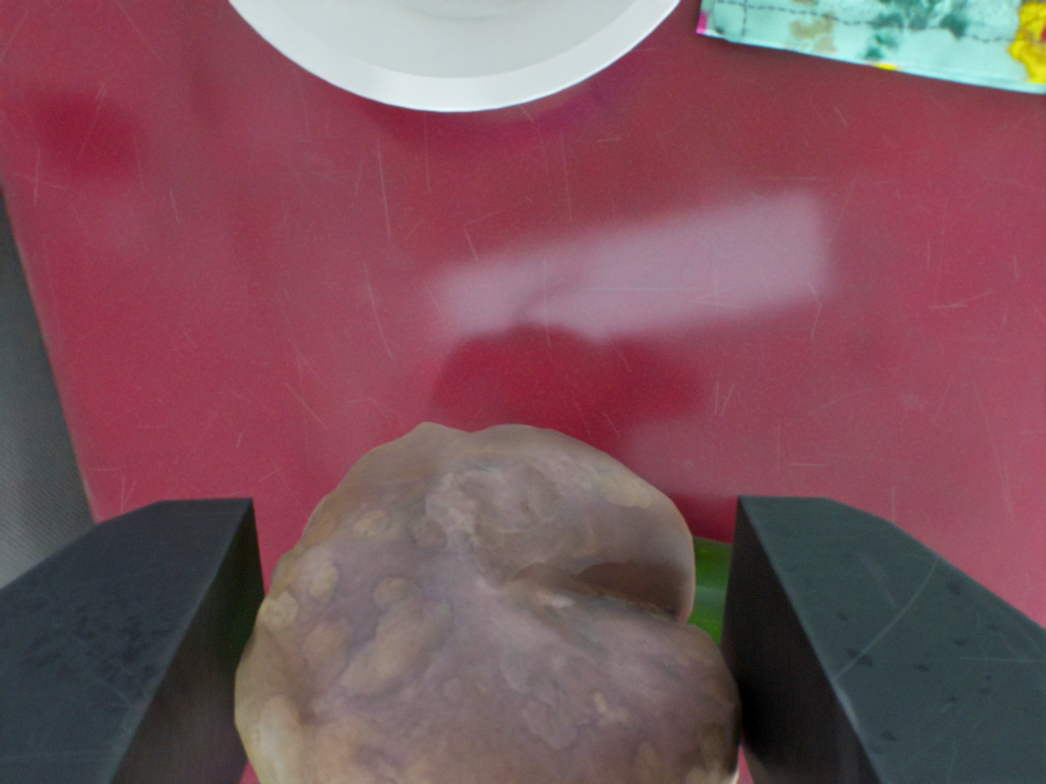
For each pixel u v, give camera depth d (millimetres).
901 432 255
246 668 87
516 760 78
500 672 82
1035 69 232
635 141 248
